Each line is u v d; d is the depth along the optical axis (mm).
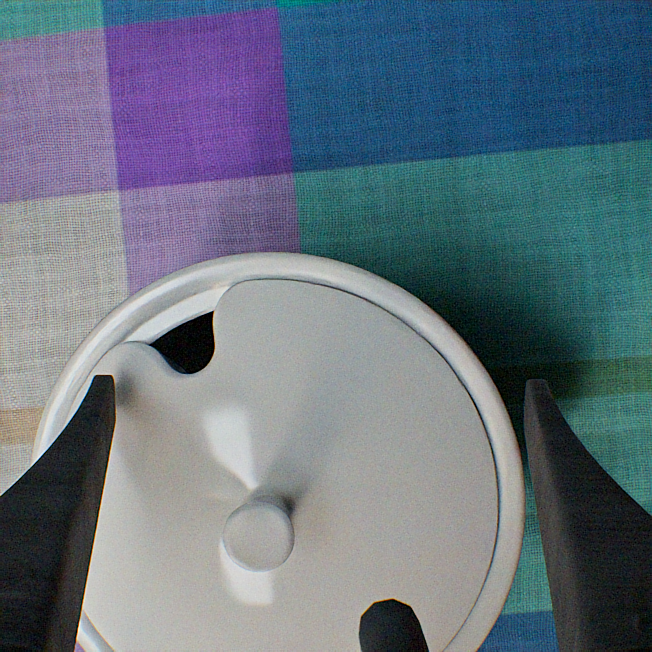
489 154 411
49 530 287
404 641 155
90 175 421
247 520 323
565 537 290
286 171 416
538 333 412
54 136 422
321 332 346
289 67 415
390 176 414
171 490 347
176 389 348
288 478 343
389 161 413
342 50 413
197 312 354
